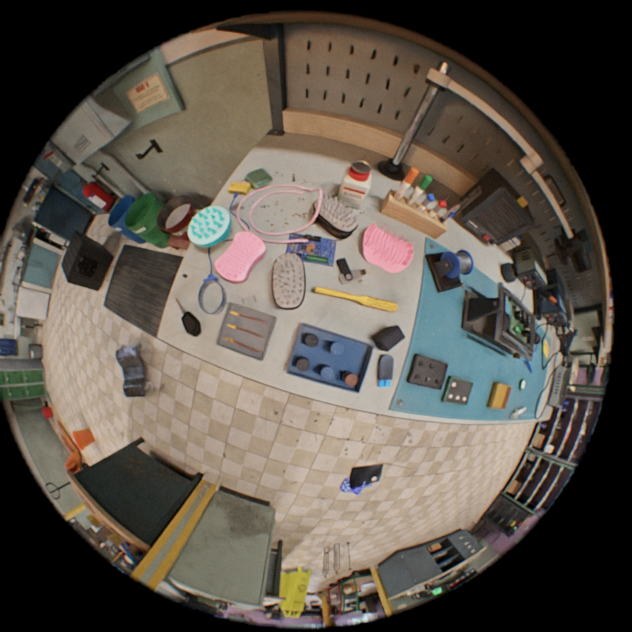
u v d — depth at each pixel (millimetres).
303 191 370
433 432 1077
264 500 1004
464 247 366
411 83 124
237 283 348
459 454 1046
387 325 344
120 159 467
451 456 1047
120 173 600
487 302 277
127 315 1129
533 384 327
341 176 377
